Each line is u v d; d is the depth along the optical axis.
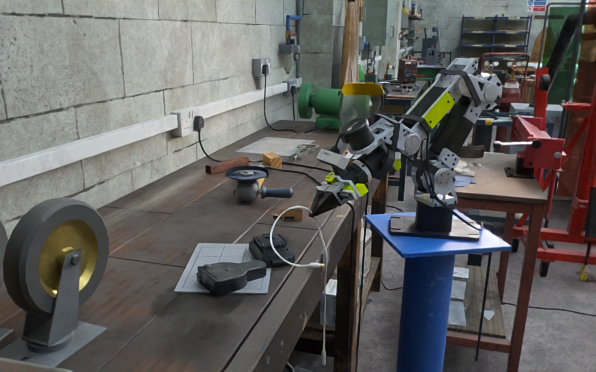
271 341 0.864
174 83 1.848
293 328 0.997
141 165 1.703
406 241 1.263
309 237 1.279
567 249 3.658
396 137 1.171
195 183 1.730
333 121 2.672
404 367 1.426
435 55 8.608
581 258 3.093
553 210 4.467
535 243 2.057
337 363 2.183
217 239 1.264
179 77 1.878
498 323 2.341
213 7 2.088
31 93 1.224
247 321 0.906
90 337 0.848
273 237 1.166
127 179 1.629
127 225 1.351
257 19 2.554
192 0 1.918
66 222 0.818
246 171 1.519
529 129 2.134
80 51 1.370
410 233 1.291
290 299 0.984
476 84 1.221
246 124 2.547
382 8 5.275
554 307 2.880
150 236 1.279
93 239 0.878
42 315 0.796
